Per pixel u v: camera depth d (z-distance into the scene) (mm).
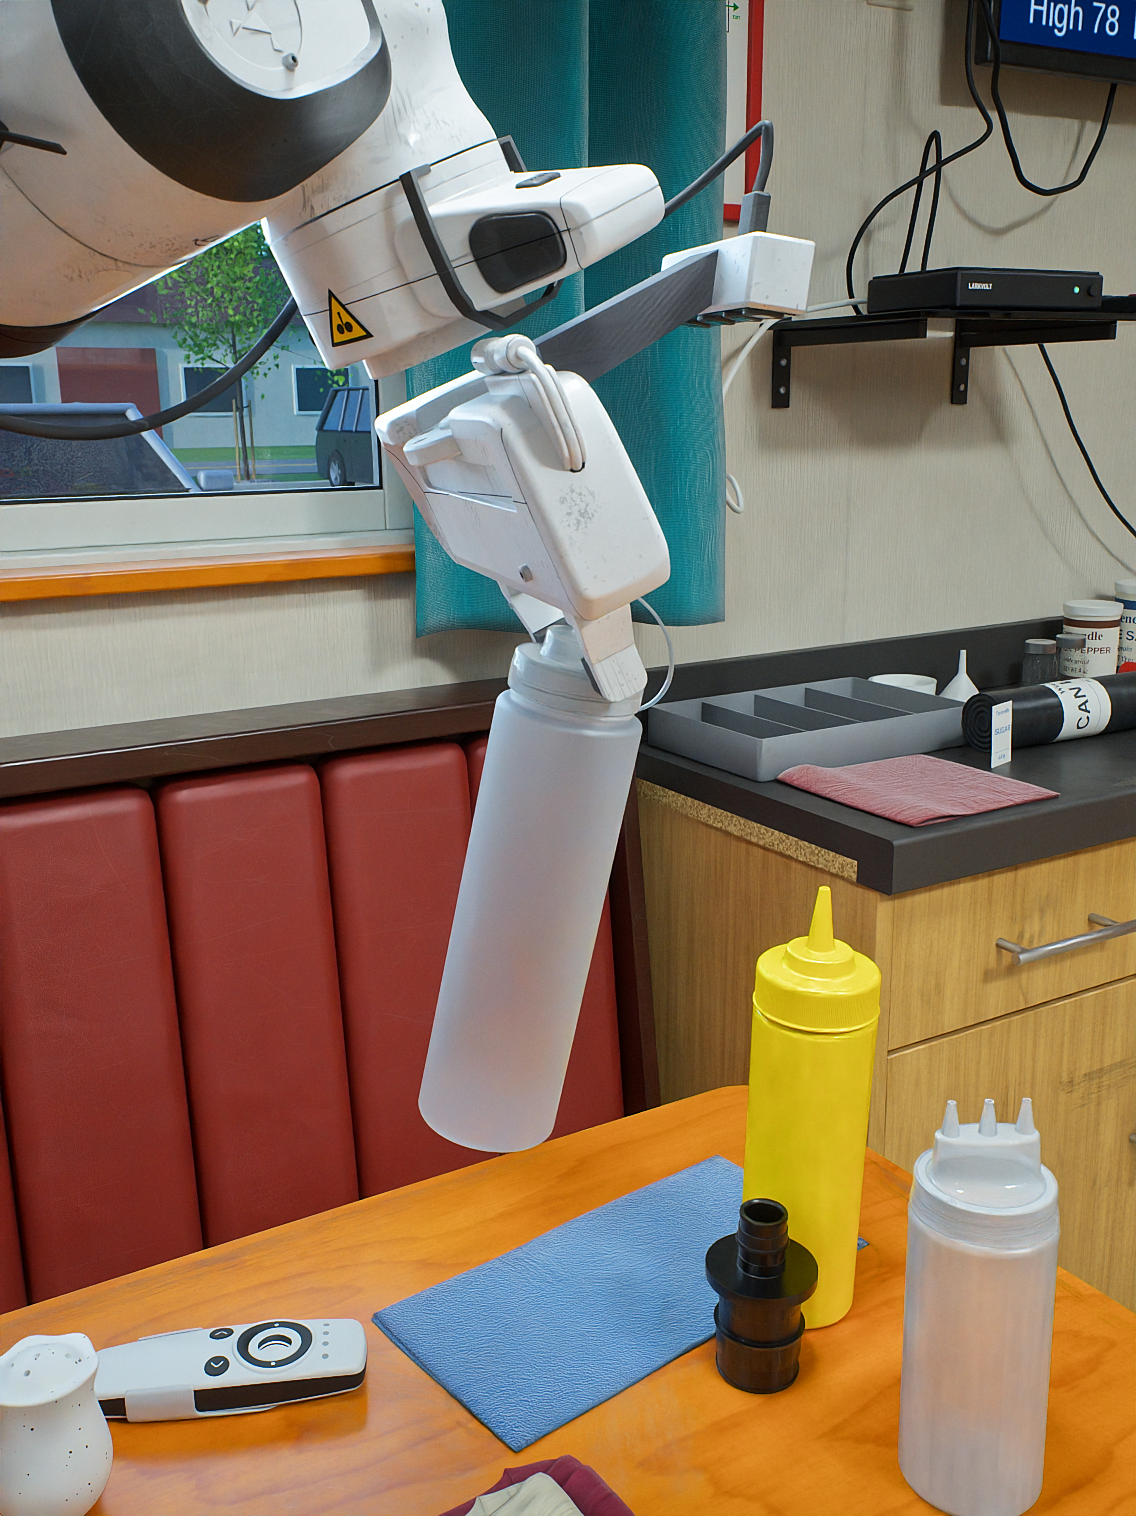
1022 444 1848
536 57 1250
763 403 1624
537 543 471
